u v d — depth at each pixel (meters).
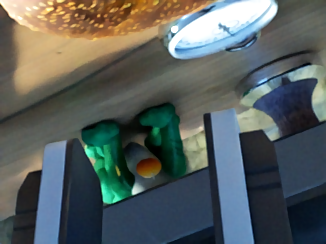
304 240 0.284
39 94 0.337
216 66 0.388
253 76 0.418
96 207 0.158
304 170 0.289
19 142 0.394
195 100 0.434
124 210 0.300
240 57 0.387
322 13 0.366
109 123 0.412
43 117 0.369
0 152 0.399
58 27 0.214
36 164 0.446
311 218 0.286
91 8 0.209
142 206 0.299
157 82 0.379
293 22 0.364
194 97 0.428
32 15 0.203
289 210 0.288
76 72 0.327
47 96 0.343
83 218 0.146
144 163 0.427
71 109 0.373
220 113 0.145
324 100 0.512
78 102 0.366
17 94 0.328
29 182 0.150
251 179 0.136
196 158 0.533
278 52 0.402
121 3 0.220
